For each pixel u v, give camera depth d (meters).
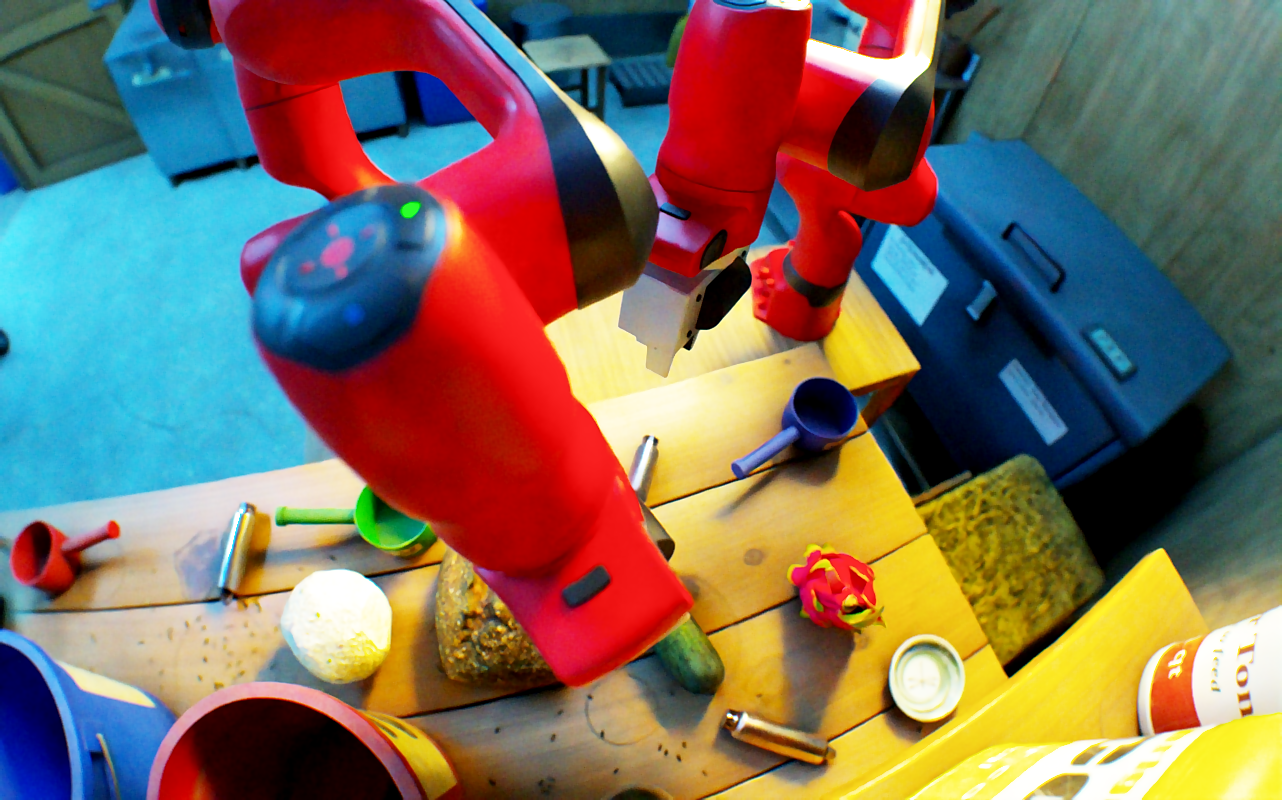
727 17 0.293
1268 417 0.881
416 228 0.140
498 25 2.971
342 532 0.537
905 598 0.540
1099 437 0.853
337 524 0.510
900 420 1.592
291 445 1.460
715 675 0.442
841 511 0.613
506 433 0.155
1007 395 1.081
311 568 0.502
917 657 0.485
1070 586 0.728
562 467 0.189
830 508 0.616
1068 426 0.926
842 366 0.947
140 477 1.279
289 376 0.124
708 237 0.332
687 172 0.347
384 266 0.131
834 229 0.814
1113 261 1.081
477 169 0.229
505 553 0.187
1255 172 0.858
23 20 1.539
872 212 0.753
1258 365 0.909
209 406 1.496
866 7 0.465
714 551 0.573
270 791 0.309
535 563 0.196
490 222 0.218
